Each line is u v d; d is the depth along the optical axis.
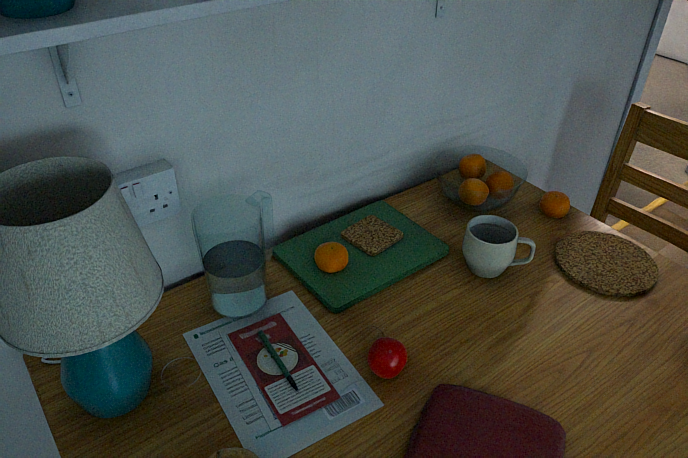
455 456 0.798
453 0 1.179
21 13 0.627
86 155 0.882
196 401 0.881
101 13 0.649
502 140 1.533
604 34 1.577
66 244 0.637
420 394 0.894
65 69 0.781
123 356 0.809
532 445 0.811
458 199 1.324
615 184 1.506
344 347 0.969
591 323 1.016
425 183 1.378
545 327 1.008
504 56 1.366
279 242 1.222
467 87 1.341
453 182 1.382
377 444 0.825
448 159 1.433
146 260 0.746
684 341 0.984
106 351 0.790
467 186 1.224
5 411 1.021
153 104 0.906
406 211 1.285
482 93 1.385
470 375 0.924
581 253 1.157
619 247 1.173
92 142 0.877
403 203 1.310
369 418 0.859
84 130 0.861
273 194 1.146
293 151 1.122
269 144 1.079
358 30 1.073
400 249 1.154
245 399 0.884
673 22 3.974
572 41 1.502
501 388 0.904
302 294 1.070
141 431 0.839
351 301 1.038
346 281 1.077
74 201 0.787
